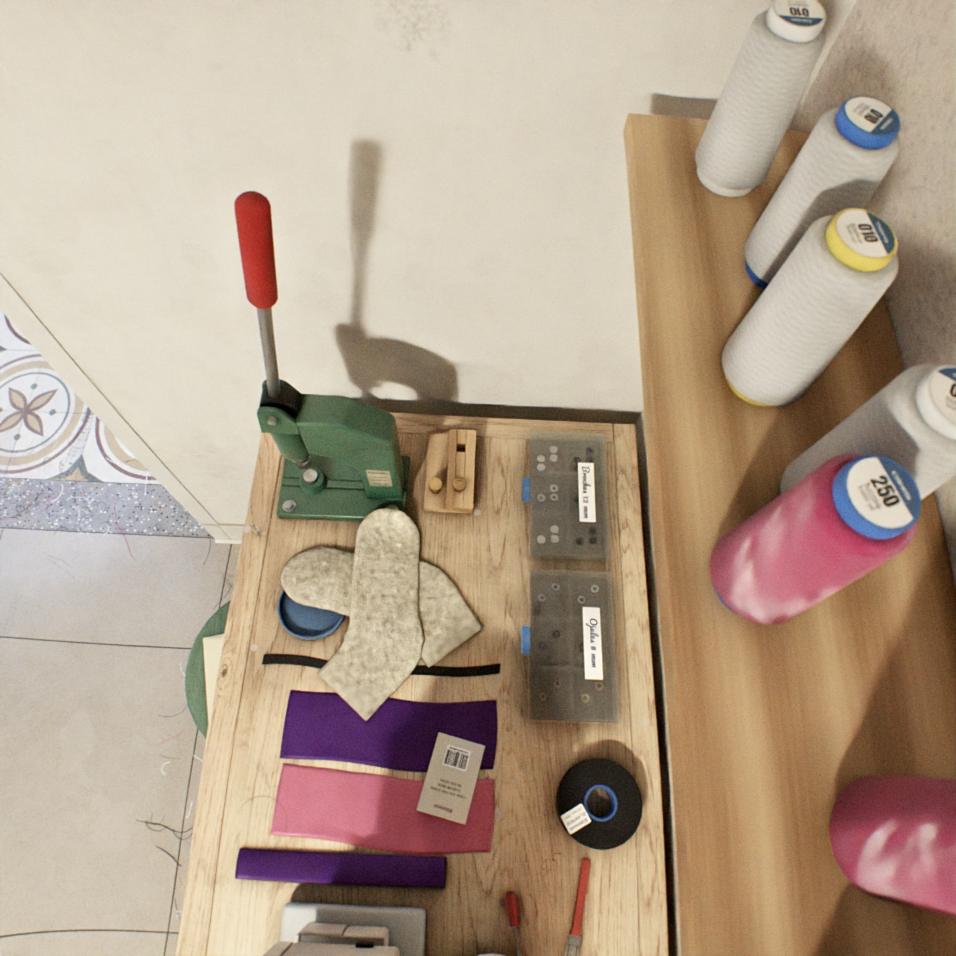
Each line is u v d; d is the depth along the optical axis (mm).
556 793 809
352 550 914
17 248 751
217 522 1591
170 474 1332
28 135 612
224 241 744
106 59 543
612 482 975
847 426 313
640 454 1054
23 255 762
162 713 1529
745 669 340
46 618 1596
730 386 405
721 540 347
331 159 640
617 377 972
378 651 854
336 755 813
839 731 330
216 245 750
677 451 387
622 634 889
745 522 322
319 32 522
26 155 633
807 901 299
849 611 355
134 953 1339
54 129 605
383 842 779
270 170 653
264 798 790
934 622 354
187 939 726
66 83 564
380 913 728
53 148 625
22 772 1458
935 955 294
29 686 1531
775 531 284
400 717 833
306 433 751
